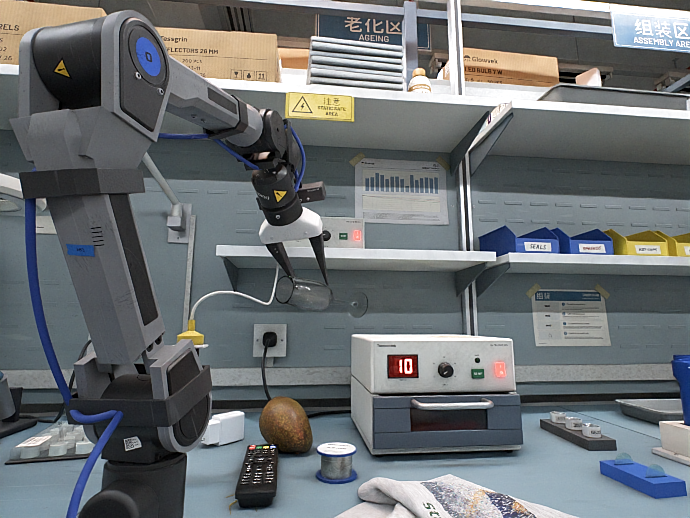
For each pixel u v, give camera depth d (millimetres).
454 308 1010
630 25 1196
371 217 1023
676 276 1096
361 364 691
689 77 1588
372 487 429
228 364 927
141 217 961
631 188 1127
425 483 435
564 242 907
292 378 918
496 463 566
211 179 996
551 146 1040
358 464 560
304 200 708
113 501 279
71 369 874
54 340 894
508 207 1074
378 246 1015
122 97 268
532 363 1009
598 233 939
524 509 393
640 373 1015
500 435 595
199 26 2543
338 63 860
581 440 641
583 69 2559
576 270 995
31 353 884
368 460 577
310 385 939
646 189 1132
